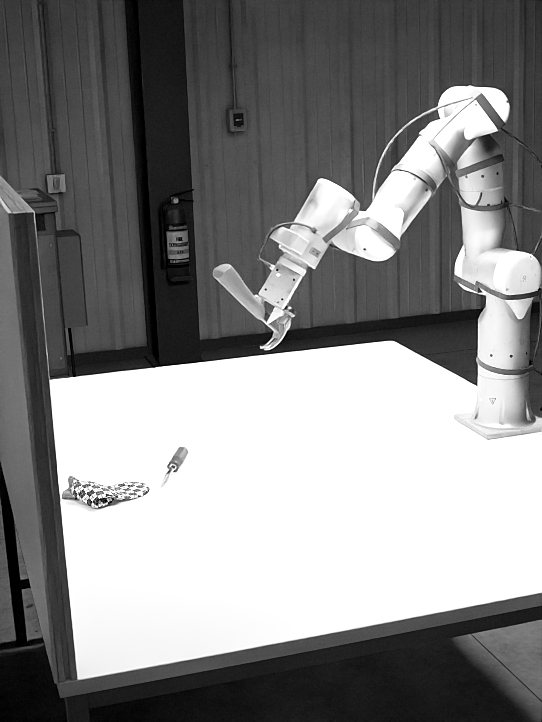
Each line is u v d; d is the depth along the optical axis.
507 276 2.626
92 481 2.532
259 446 2.721
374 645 1.859
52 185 6.493
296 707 3.107
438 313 7.527
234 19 6.672
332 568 2.048
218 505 2.365
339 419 2.902
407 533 2.187
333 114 7.000
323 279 7.233
